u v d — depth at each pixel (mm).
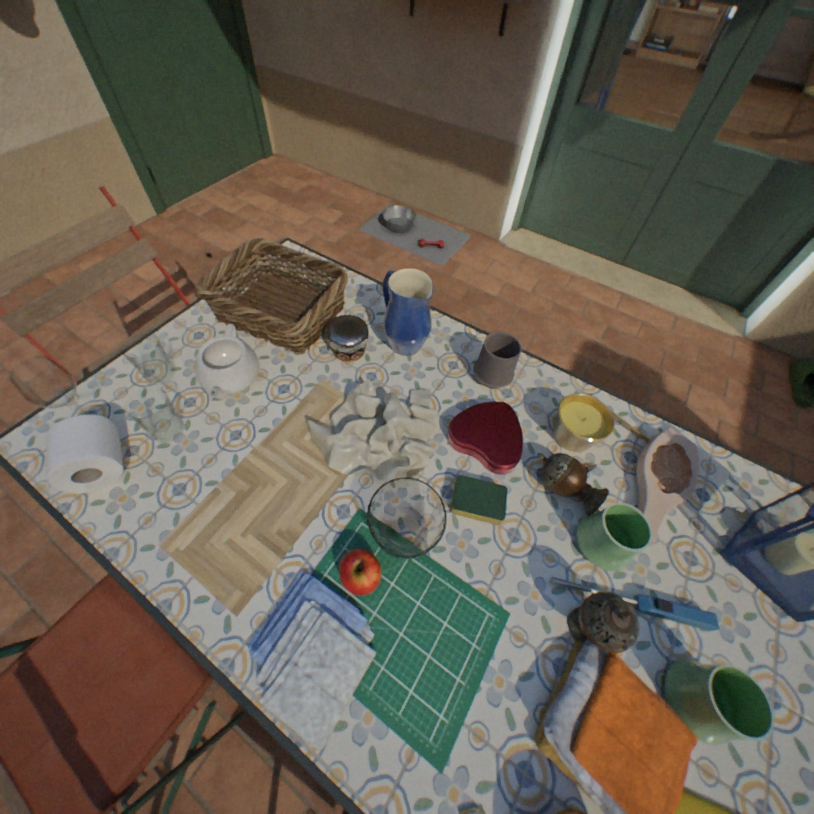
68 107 1962
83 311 2032
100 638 810
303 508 730
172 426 821
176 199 2620
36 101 1858
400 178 2629
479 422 811
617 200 2195
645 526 647
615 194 2182
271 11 2376
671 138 1896
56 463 659
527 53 1823
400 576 667
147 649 805
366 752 539
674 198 2043
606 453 821
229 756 1076
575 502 757
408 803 512
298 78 2568
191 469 768
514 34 1805
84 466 681
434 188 2538
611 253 2393
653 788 500
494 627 629
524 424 855
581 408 814
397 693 576
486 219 2476
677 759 523
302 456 791
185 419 832
